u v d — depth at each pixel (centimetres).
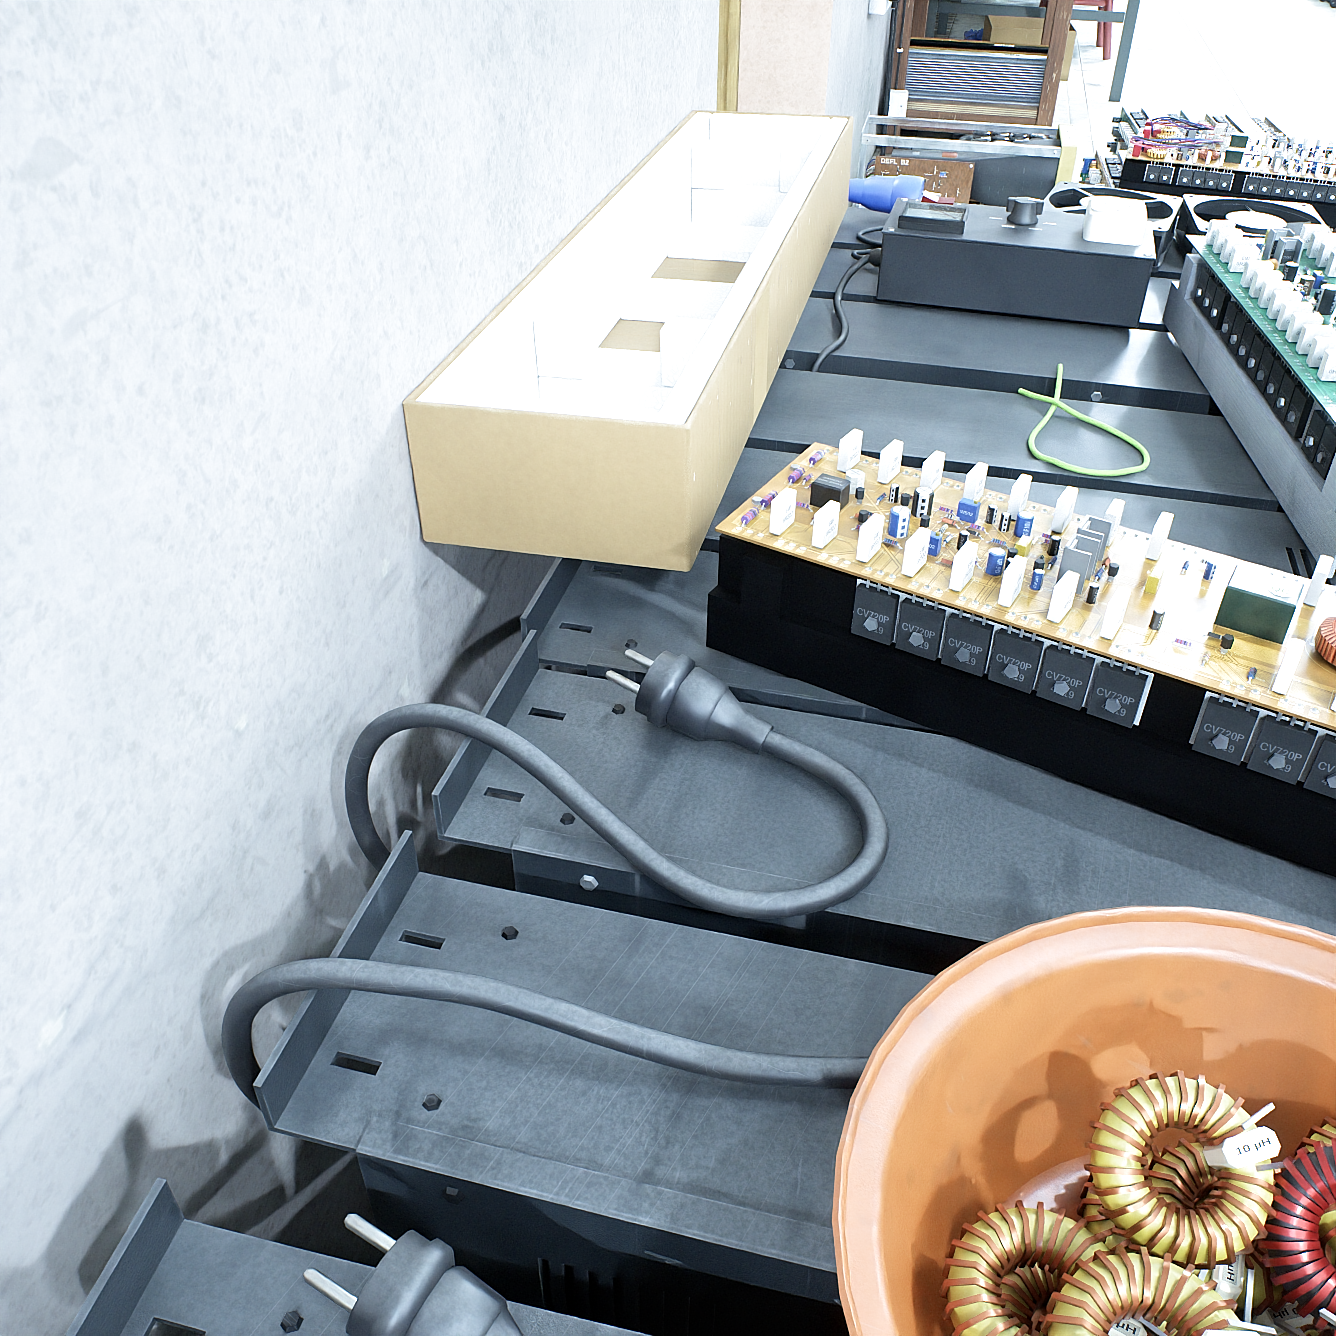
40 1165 45.6
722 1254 40.5
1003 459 84.7
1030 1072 40.6
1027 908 52.3
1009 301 104.9
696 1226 40.6
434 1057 46.3
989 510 62.4
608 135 95.7
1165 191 216.3
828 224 109.2
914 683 60.5
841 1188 32.9
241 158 48.5
